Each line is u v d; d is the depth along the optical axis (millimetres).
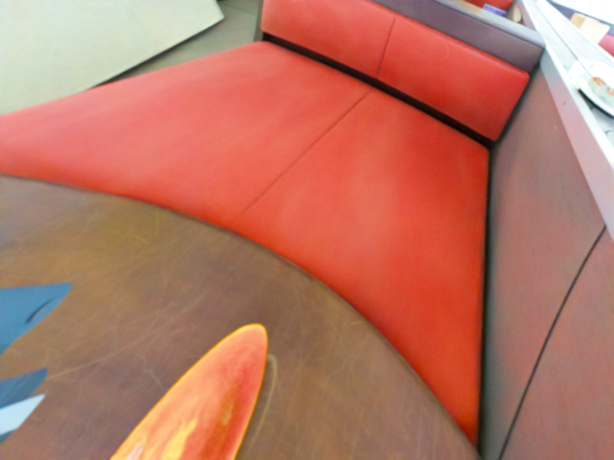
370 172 677
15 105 961
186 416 263
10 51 949
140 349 310
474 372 519
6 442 286
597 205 355
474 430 492
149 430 264
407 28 814
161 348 311
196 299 330
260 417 295
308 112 783
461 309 554
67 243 357
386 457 300
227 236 364
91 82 1085
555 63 625
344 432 299
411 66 845
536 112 642
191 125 695
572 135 433
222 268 346
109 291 333
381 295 531
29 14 977
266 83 844
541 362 407
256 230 559
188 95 762
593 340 332
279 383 305
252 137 689
